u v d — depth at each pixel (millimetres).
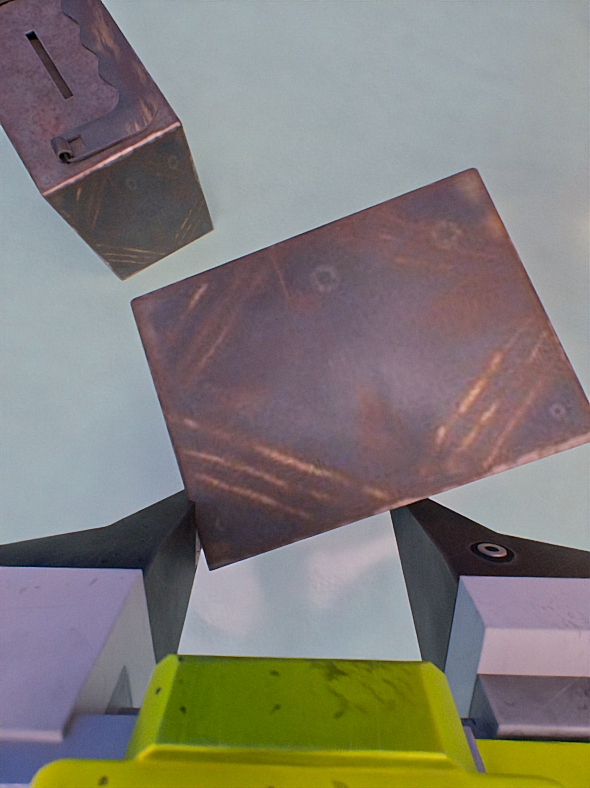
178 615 101
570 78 283
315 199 266
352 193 267
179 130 180
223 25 287
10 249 259
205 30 286
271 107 277
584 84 282
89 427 242
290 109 277
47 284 256
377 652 223
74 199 182
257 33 286
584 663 67
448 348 114
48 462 238
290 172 269
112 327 251
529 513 236
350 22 288
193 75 281
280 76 281
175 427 120
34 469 237
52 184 173
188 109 276
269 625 225
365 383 116
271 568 230
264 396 118
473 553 85
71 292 255
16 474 237
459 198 120
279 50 284
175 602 98
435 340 115
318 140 273
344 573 230
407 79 281
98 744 51
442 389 113
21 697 55
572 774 56
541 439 108
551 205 267
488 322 114
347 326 118
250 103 277
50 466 238
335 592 228
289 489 114
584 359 251
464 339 114
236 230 262
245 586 228
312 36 286
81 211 190
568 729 60
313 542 232
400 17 290
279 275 123
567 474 240
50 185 173
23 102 179
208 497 116
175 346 123
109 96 180
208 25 287
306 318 120
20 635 64
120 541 90
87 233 204
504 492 238
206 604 227
